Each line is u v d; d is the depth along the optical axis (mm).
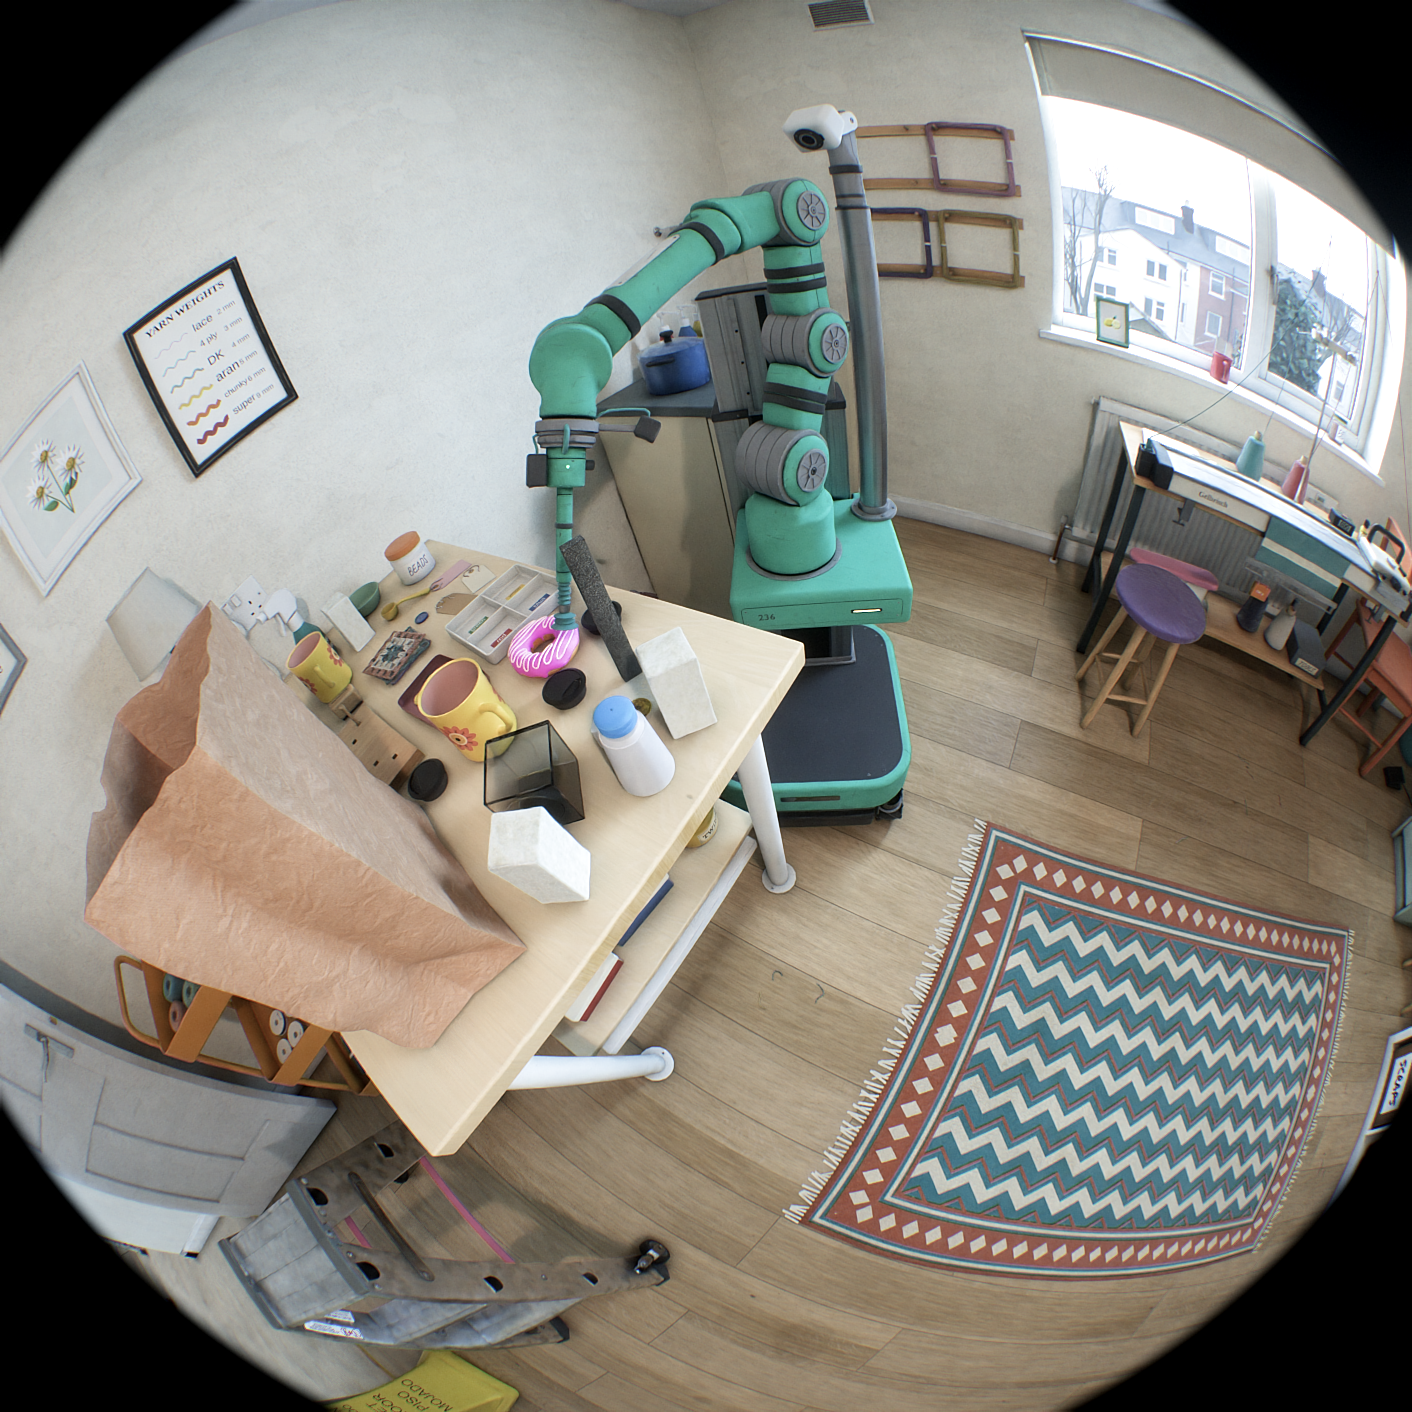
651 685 473
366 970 289
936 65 575
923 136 844
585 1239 660
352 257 610
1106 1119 582
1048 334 1160
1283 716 1006
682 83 901
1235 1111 377
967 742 1365
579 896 430
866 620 815
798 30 627
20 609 262
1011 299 1166
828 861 1244
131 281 237
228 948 186
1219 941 726
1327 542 529
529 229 895
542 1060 542
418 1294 214
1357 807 640
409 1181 751
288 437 693
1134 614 951
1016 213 909
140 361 344
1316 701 957
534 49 519
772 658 589
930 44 505
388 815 384
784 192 425
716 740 531
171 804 150
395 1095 320
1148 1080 596
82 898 399
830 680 1297
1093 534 1541
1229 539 1113
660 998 1092
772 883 1231
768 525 786
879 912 1124
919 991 970
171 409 450
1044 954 923
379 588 961
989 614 1657
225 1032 721
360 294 672
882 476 831
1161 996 723
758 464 704
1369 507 523
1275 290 453
